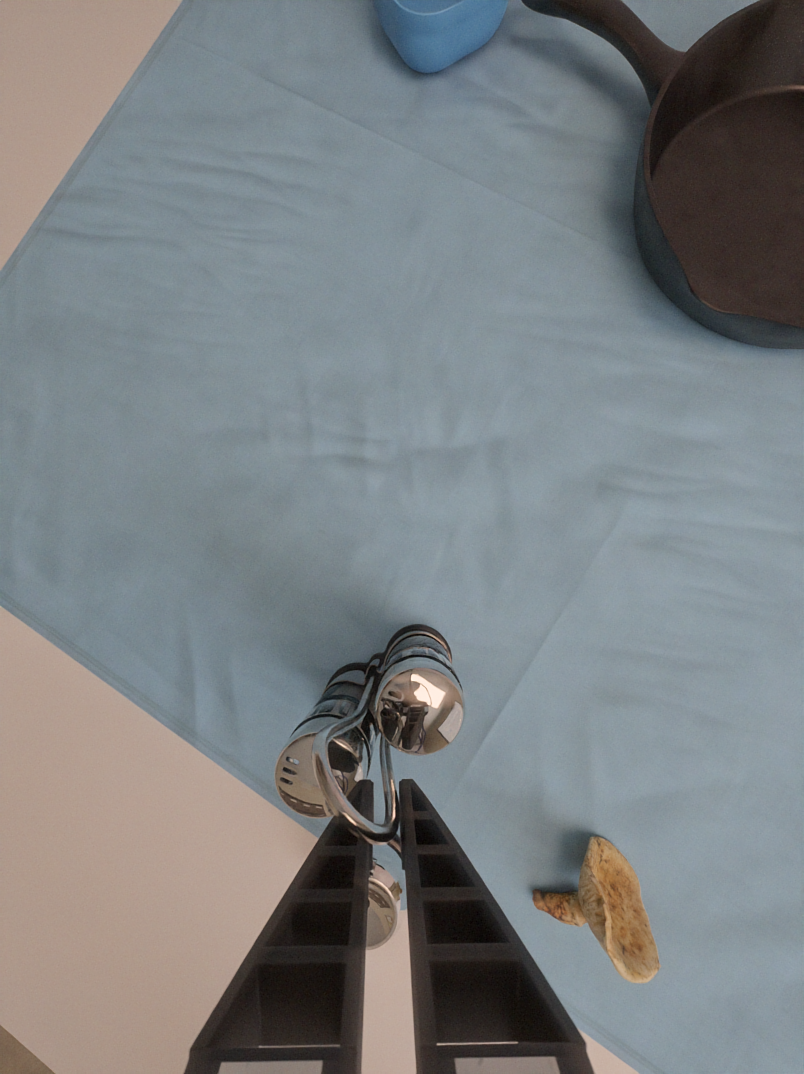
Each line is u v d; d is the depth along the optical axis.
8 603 0.304
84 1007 0.277
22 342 0.322
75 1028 0.276
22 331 0.322
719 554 0.268
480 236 0.299
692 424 0.276
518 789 0.266
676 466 0.274
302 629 0.285
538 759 0.266
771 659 0.260
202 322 0.311
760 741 0.257
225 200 0.318
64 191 0.330
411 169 0.307
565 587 0.274
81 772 0.290
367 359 0.298
